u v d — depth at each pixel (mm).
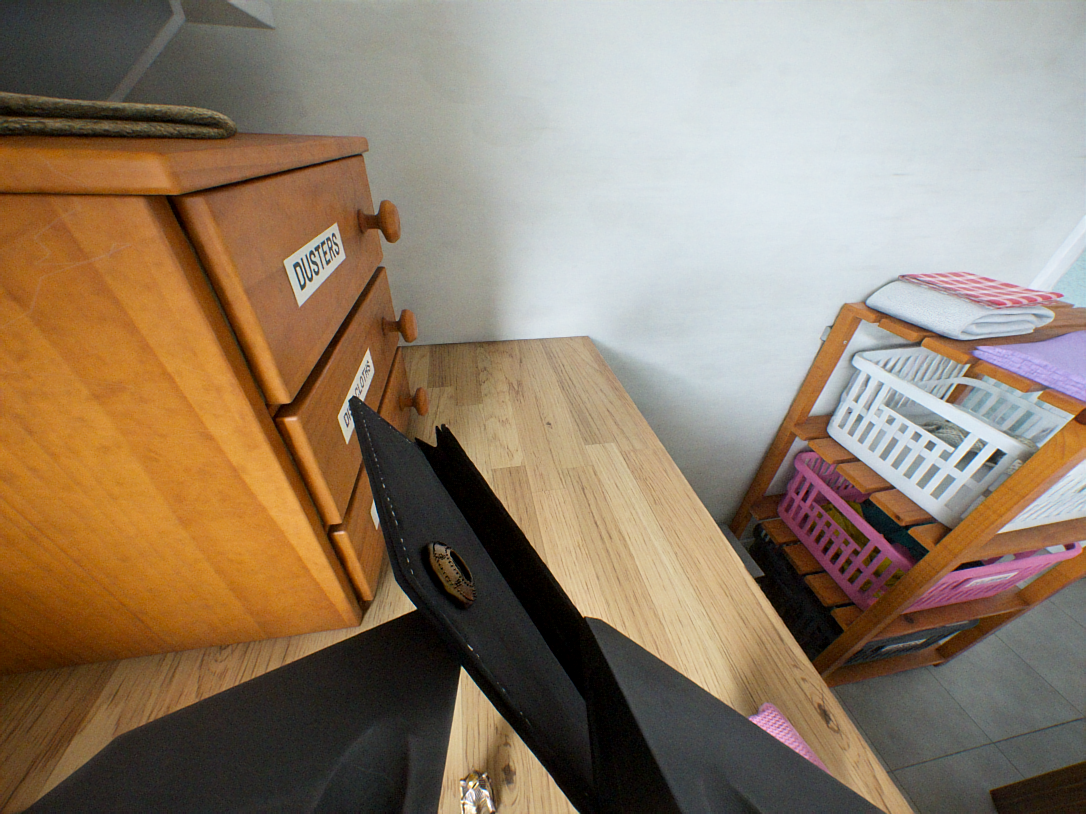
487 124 528
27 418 164
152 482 192
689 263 700
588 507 402
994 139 670
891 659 1071
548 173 576
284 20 439
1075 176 742
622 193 610
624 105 544
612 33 497
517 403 552
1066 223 801
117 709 255
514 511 395
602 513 396
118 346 152
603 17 487
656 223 647
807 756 216
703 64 533
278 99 476
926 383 925
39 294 138
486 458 458
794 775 51
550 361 656
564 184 588
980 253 806
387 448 94
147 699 260
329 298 251
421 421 512
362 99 490
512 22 474
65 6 308
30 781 227
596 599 323
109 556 217
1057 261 838
